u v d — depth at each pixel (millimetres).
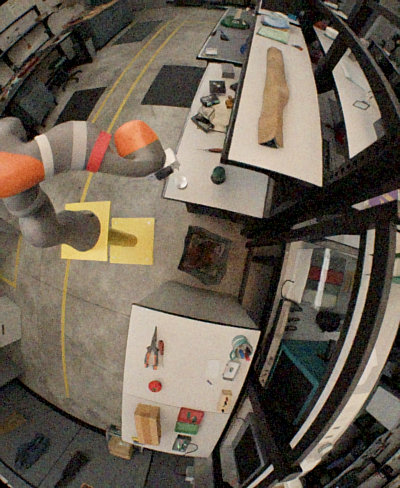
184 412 763
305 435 282
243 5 2053
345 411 356
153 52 1926
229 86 1022
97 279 1707
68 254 932
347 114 505
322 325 865
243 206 982
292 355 724
